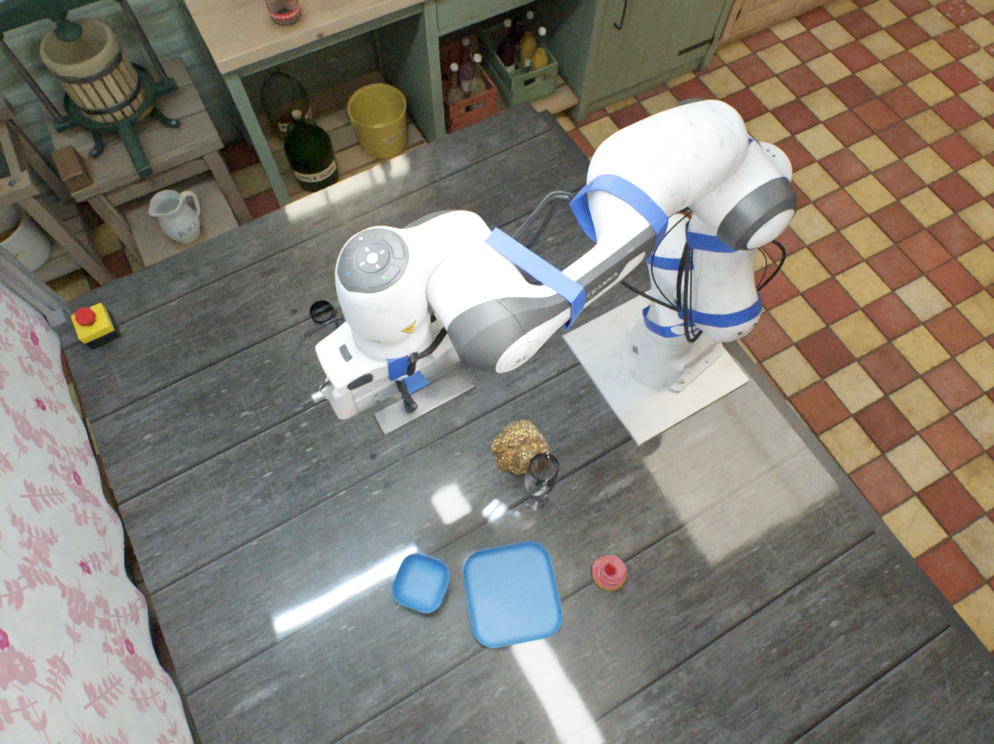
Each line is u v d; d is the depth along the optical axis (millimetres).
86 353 1485
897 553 1308
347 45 2652
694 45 2757
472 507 1343
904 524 2123
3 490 998
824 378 2334
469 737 1176
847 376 2333
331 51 2639
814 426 2258
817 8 3096
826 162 2724
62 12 1776
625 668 1221
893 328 2410
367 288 610
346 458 1385
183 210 2131
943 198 2648
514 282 649
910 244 2558
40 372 1358
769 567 1294
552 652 1233
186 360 1477
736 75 2926
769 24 3022
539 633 1244
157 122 2157
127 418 1422
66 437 1307
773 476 1368
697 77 2922
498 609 1262
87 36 1952
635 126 725
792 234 2579
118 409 1430
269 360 1477
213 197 2319
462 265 650
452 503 1346
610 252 676
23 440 1137
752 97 2870
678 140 706
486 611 1260
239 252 1594
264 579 1286
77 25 1843
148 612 1999
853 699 1200
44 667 892
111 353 1485
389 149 2536
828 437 2242
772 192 785
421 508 1342
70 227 2398
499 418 1421
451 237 657
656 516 1335
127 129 2000
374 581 1285
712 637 1243
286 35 1811
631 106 2850
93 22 1908
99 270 2335
